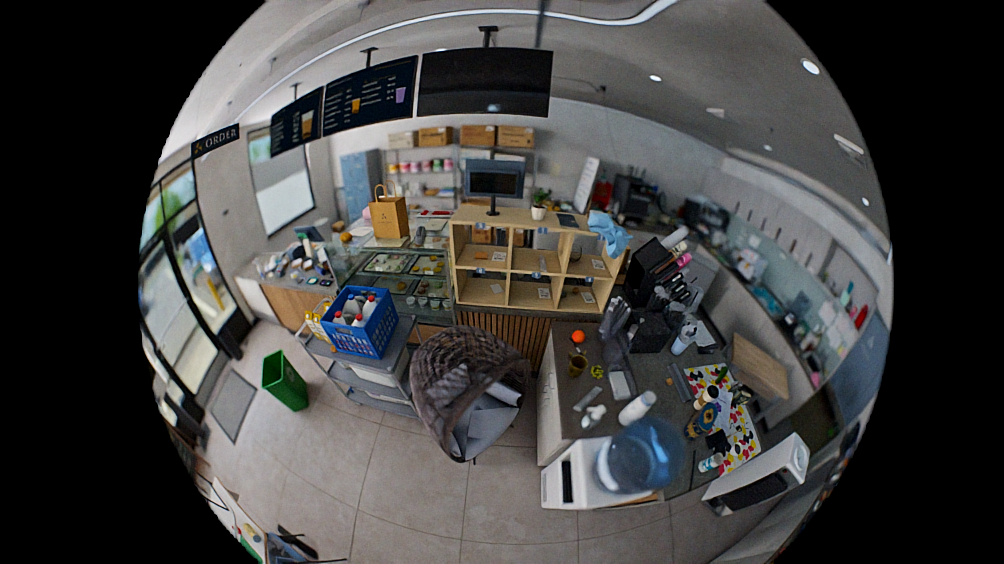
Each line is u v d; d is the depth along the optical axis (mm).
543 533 957
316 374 1714
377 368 1072
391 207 1263
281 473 767
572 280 1821
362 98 1167
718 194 2886
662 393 1014
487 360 967
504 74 1162
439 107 1280
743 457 581
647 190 2955
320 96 1068
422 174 3547
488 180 1112
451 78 1166
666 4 210
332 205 3626
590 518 1033
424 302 1719
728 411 846
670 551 610
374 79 1094
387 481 1135
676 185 3410
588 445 770
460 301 1495
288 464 879
